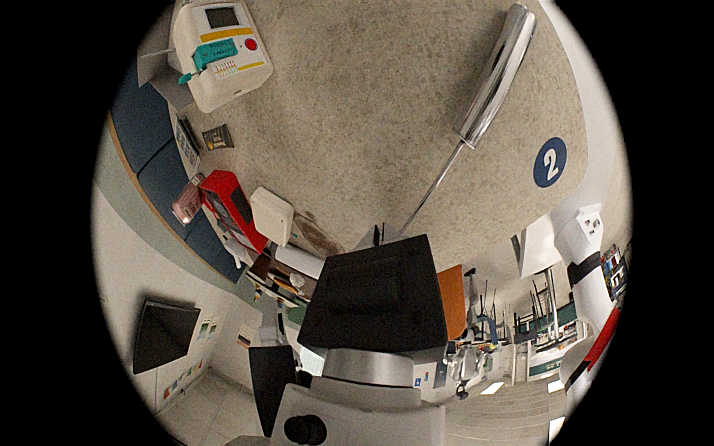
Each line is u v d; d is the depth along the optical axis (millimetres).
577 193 101
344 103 110
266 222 223
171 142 280
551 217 174
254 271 388
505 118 75
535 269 302
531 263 290
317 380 51
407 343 59
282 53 81
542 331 2557
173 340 379
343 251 280
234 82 60
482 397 2476
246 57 61
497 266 1363
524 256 282
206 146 173
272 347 94
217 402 646
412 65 78
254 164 182
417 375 3243
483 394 2711
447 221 170
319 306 98
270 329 104
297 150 153
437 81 80
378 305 78
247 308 2200
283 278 568
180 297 605
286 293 2771
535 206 108
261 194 199
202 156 194
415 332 62
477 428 955
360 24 63
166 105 163
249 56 63
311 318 91
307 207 218
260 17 52
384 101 103
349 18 60
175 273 542
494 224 149
